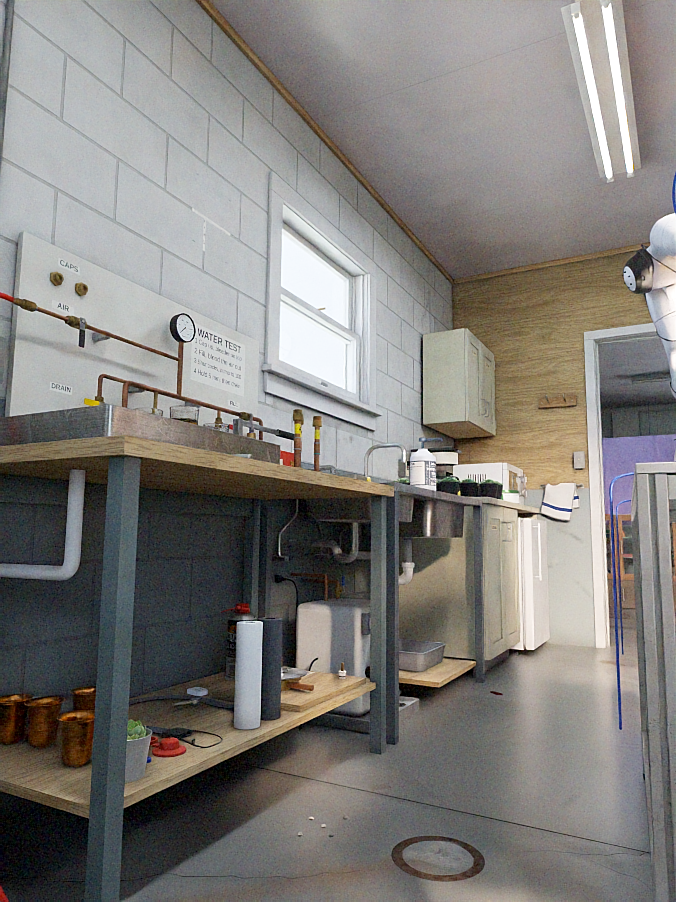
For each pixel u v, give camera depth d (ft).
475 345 13.794
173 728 4.938
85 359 5.818
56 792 3.783
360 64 8.788
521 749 6.864
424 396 13.573
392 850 4.602
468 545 10.686
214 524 7.449
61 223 5.771
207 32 7.786
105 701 3.625
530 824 5.054
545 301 14.874
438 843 4.707
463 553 10.711
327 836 4.813
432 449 12.637
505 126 10.071
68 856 4.471
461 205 12.467
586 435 14.111
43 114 5.659
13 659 5.156
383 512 7.004
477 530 10.334
